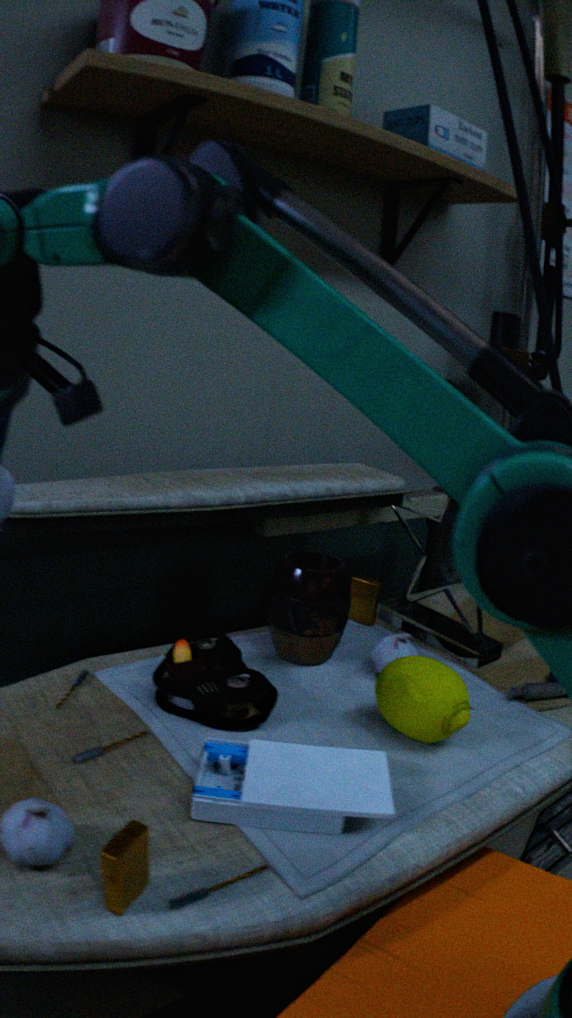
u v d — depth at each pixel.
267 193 0.298
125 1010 0.499
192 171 0.249
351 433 0.995
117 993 0.503
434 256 0.998
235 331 0.840
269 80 0.634
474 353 0.276
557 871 0.707
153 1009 0.521
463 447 0.254
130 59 0.519
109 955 0.341
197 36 0.566
